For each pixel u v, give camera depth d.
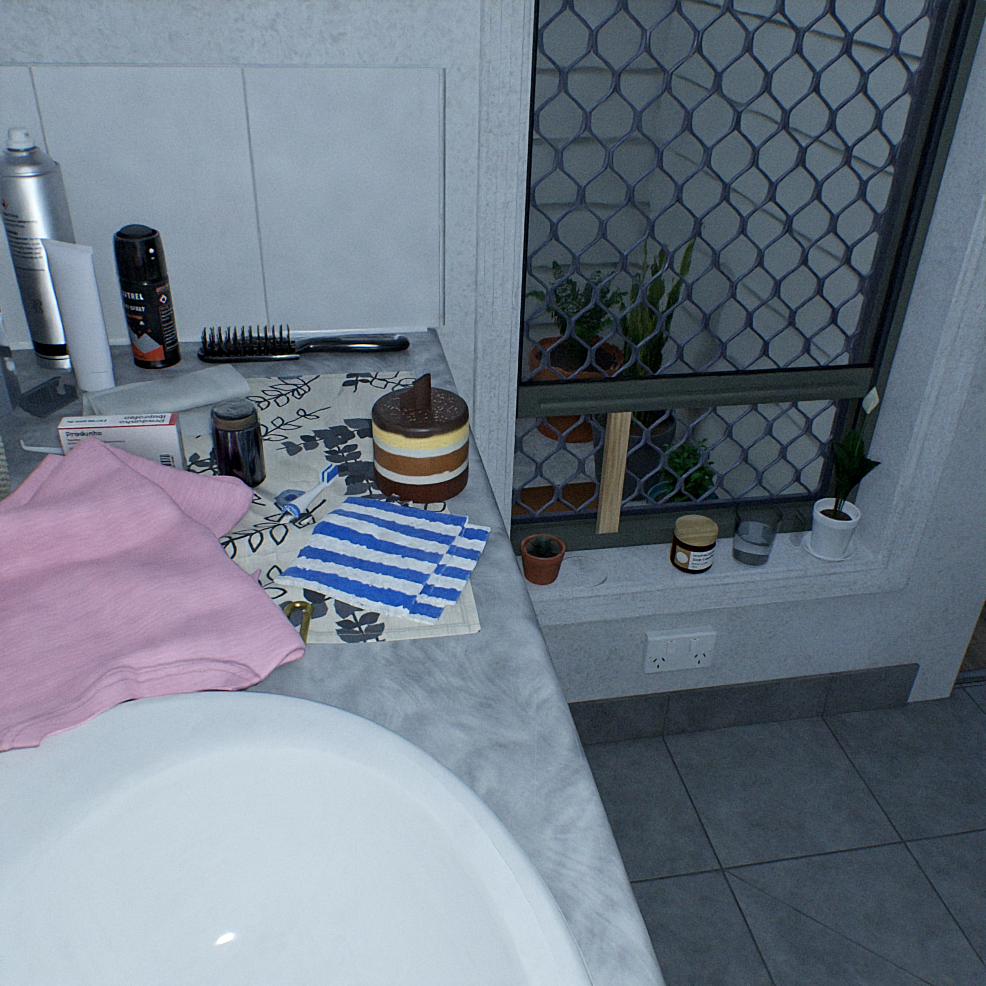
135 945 0.563
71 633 0.669
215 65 0.993
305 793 0.591
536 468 1.522
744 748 1.641
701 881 1.414
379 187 1.085
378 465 0.843
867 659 1.669
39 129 0.990
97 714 0.592
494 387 1.239
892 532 1.511
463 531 0.794
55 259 0.943
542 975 0.461
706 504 1.623
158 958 0.569
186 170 1.037
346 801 0.586
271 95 1.014
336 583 0.725
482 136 1.068
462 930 0.536
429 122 1.059
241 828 0.596
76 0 0.945
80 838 0.532
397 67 1.025
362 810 0.582
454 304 1.185
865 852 1.466
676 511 1.619
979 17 1.214
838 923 1.362
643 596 1.479
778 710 1.681
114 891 0.556
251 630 0.657
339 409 0.992
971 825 1.516
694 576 1.493
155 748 0.573
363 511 0.806
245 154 1.040
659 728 1.648
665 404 1.434
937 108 1.277
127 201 1.043
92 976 0.541
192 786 0.575
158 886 0.576
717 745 1.645
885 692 1.710
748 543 1.490
